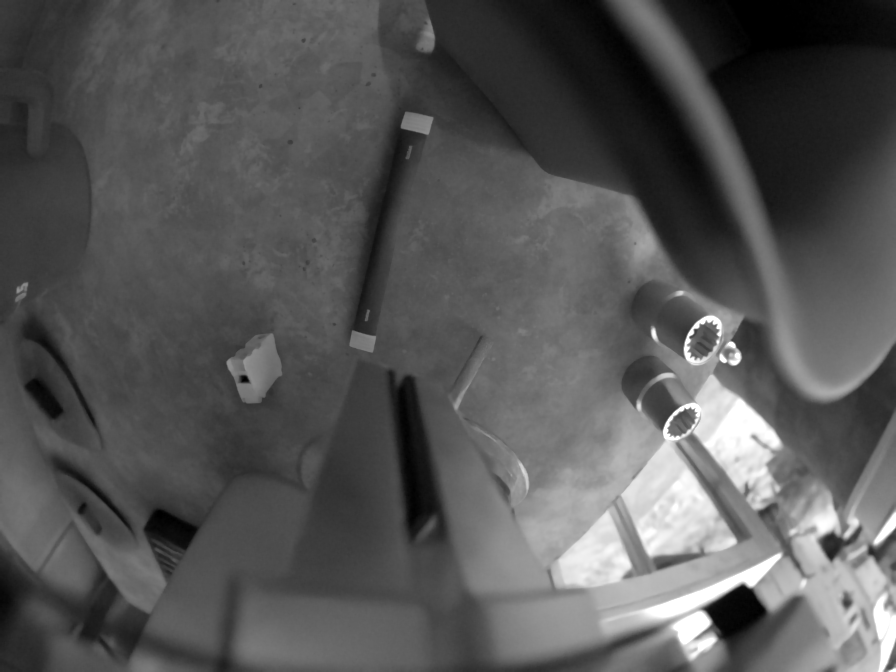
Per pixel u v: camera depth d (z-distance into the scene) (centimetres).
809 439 46.8
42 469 28.0
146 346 17.8
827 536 252.5
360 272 16.4
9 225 7.9
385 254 15.4
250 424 20.0
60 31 8.0
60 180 10.8
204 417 19.9
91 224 14.5
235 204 14.8
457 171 14.6
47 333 17.3
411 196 15.0
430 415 6.1
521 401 19.3
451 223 15.5
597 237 15.7
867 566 166.5
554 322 17.5
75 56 9.5
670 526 166.3
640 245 15.8
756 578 33.3
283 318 17.2
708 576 32.4
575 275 16.5
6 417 21.0
